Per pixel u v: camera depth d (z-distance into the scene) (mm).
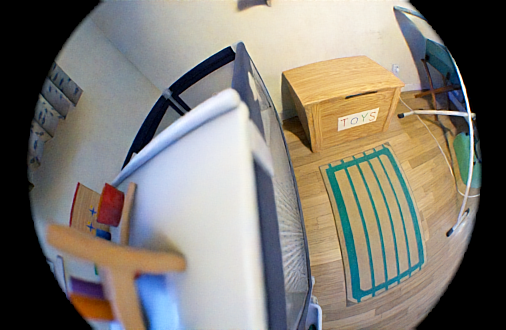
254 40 576
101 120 352
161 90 762
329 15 372
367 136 762
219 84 794
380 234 492
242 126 126
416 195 437
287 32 525
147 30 349
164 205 125
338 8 307
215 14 400
